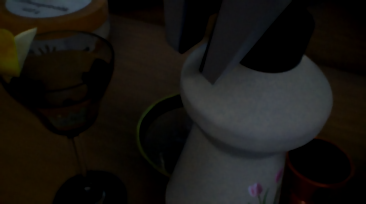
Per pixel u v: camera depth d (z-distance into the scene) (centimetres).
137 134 32.0
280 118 12.9
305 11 13.2
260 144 13.0
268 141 12.8
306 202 24.6
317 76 14.4
